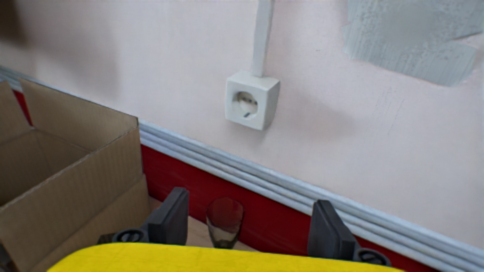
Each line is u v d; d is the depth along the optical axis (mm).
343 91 341
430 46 277
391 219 386
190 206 626
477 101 282
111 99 576
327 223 116
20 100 782
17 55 672
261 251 579
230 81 363
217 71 416
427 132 318
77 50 552
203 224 592
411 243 385
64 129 471
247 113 391
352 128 358
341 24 308
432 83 293
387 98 321
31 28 591
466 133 300
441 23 265
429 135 319
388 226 389
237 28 368
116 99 568
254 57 360
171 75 464
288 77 367
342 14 303
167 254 67
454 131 305
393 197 377
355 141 365
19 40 636
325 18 312
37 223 281
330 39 320
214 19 378
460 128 301
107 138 430
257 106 382
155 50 455
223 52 396
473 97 282
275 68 370
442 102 297
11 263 484
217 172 508
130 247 69
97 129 431
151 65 475
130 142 369
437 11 262
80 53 552
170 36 427
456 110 295
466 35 262
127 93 542
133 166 397
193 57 425
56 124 475
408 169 349
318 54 335
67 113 447
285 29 339
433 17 266
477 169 312
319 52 333
